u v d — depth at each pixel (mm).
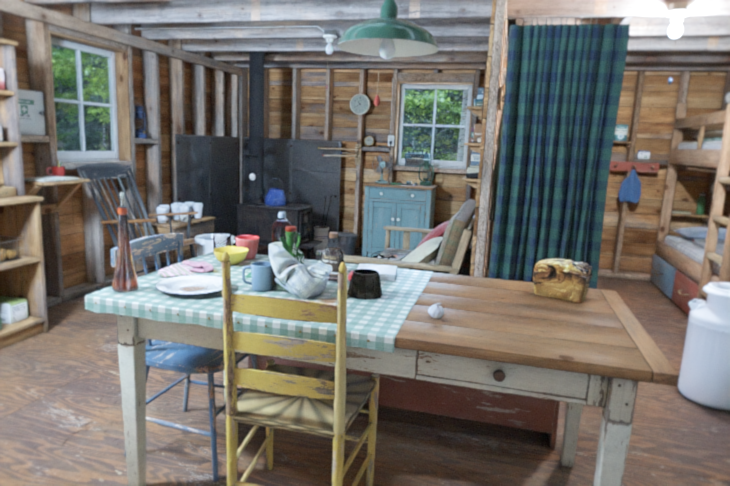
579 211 2928
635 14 3212
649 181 5640
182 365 2044
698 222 5586
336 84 6330
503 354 1487
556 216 2939
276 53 5708
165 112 5406
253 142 5557
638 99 5408
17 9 3497
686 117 4981
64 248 4304
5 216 3434
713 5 3100
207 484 2053
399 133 6204
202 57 5608
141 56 4987
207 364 2056
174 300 1815
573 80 2818
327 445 2350
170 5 3970
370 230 5941
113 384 2833
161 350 2171
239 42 5157
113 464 2152
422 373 1621
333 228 6449
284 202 5639
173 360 2080
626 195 5504
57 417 2485
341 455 1632
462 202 6179
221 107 6184
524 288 2169
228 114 6539
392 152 6141
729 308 2796
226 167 6318
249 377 1644
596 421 2658
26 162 3893
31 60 3820
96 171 4291
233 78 6445
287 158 6453
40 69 3813
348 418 1700
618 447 1488
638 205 5706
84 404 2613
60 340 3393
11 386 2764
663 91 5479
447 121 11663
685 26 3672
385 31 1688
